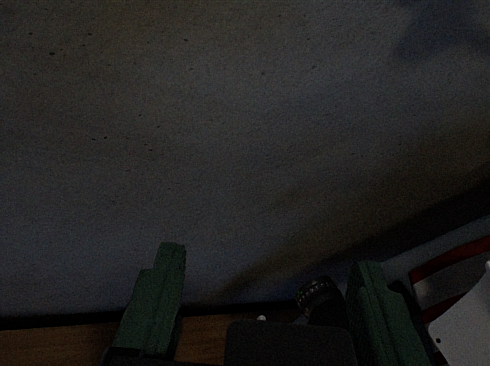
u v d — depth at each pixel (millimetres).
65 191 474
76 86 343
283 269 927
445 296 529
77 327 868
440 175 656
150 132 414
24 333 812
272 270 916
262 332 123
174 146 443
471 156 619
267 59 361
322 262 943
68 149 411
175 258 205
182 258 211
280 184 569
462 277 518
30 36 294
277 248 796
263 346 118
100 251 638
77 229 560
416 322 555
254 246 760
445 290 530
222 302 1071
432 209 787
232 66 360
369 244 898
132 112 384
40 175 438
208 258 764
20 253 587
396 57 394
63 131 387
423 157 589
